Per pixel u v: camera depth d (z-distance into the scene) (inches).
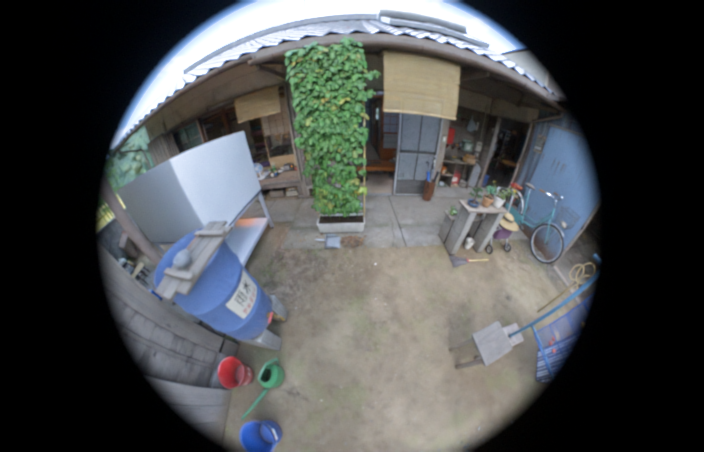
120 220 11.26
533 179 71.82
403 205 116.52
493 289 57.79
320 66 42.56
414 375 38.29
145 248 16.11
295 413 29.77
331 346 48.26
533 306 45.25
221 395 26.51
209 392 23.16
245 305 31.65
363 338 50.22
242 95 74.63
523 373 26.72
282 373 38.37
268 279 70.82
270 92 74.83
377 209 113.36
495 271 65.15
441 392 32.09
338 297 63.75
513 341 35.24
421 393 33.24
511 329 38.94
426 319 53.36
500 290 56.51
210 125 157.25
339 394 35.44
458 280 64.89
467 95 95.04
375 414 29.92
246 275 34.81
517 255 70.55
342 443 22.93
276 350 46.07
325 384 37.96
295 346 47.83
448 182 143.11
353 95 50.17
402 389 35.28
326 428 26.67
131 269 50.83
